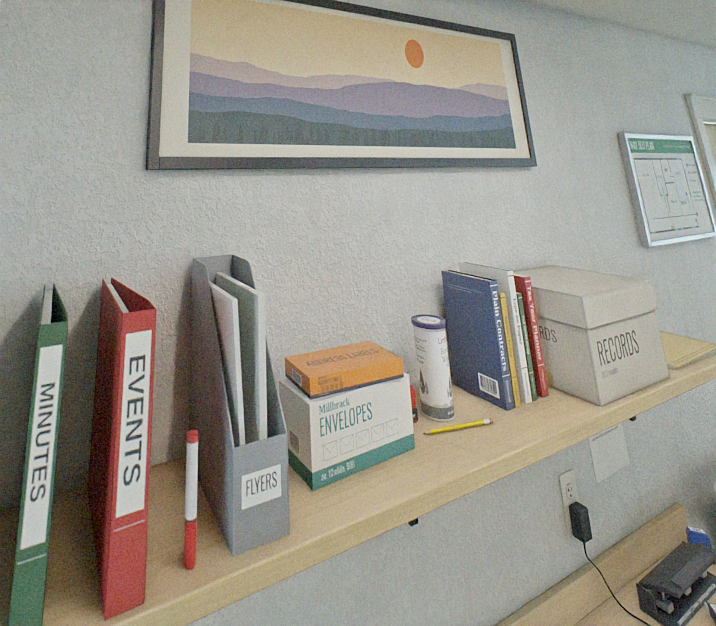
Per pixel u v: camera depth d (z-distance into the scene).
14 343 0.765
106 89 0.933
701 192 1.896
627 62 1.920
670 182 1.803
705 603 1.124
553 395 1.028
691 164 1.915
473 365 1.049
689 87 2.125
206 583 0.568
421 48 1.351
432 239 1.218
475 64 1.444
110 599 0.528
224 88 1.032
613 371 1.016
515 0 1.662
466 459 0.803
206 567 0.591
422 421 0.932
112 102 0.932
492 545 1.075
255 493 0.637
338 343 1.025
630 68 1.919
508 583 1.069
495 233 1.328
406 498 0.710
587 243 1.507
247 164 1.004
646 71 1.975
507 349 1.008
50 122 0.872
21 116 0.852
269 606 0.837
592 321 1.018
